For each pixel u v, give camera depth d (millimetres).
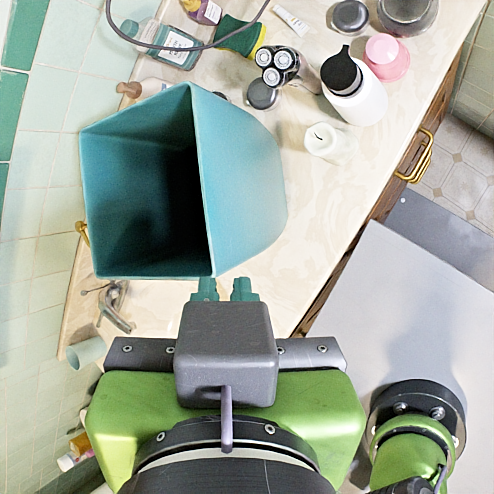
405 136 460
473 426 455
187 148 566
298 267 587
